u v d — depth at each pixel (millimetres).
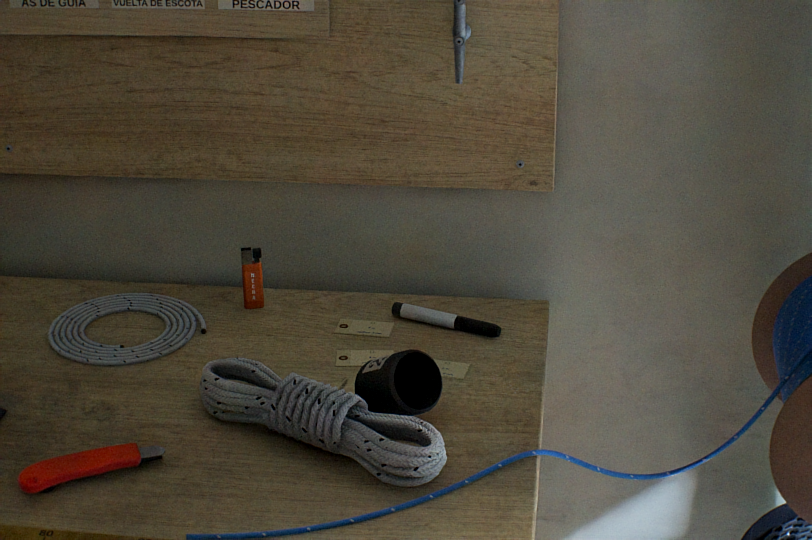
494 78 1841
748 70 1822
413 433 1610
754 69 1821
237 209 1970
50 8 1843
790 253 1918
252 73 1869
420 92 1858
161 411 1727
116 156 1934
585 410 2044
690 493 2084
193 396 1755
